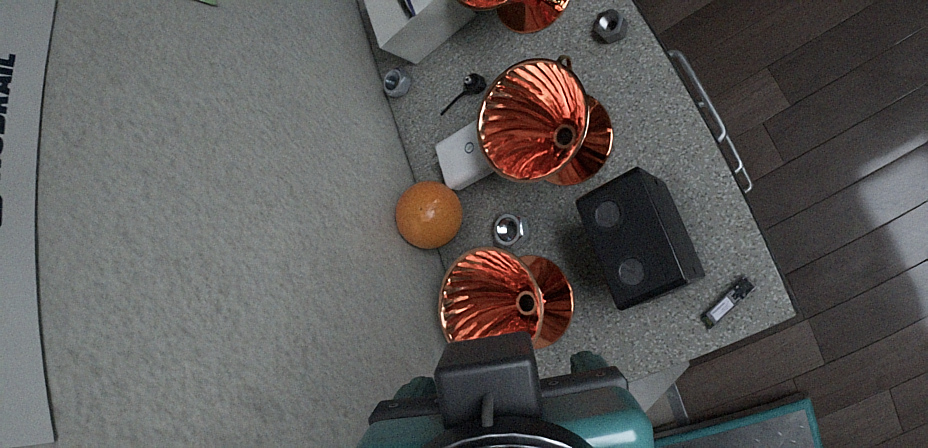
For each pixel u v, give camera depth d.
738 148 1.208
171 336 0.321
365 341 0.469
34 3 0.313
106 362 0.275
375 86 0.689
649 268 0.372
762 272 0.405
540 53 0.552
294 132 0.520
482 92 0.596
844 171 1.042
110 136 0.343
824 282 1.059
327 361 0.423
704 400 1.214
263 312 0.395
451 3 0.572
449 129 0.622
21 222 0.258
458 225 0.569
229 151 0.439
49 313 0.256
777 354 1.114
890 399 0.929
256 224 0.429
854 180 1.027
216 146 0.429
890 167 0.972
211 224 0.391
